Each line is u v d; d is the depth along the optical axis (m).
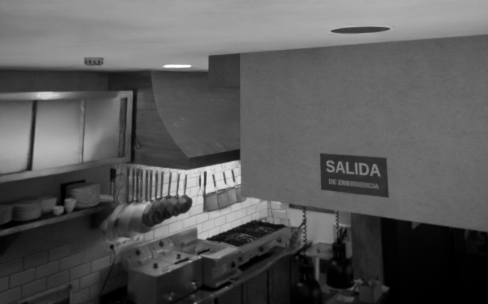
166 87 4.265
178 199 3.764
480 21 1.456
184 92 4.422
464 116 1.820
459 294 5.080
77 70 4.018
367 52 2.086
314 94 2.209
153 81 4.164
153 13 1.207
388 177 1.956
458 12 1.275
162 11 1.180
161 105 4.115
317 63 2.222
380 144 1.995
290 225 6.070
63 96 3.681
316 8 1.175
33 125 3.514
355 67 2.109
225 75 2.535
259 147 2.345
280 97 2.314
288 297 5.232
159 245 4.562
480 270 4.998
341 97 2.127
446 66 1.884
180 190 5.079
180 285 4.199
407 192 1.903
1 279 3.523
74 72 4.215
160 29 1.514
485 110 1.781
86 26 1.418
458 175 1.803
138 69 4.026
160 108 4.085
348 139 2.080
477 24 1.525
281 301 5.119
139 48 2.143
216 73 2.573
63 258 3.932
